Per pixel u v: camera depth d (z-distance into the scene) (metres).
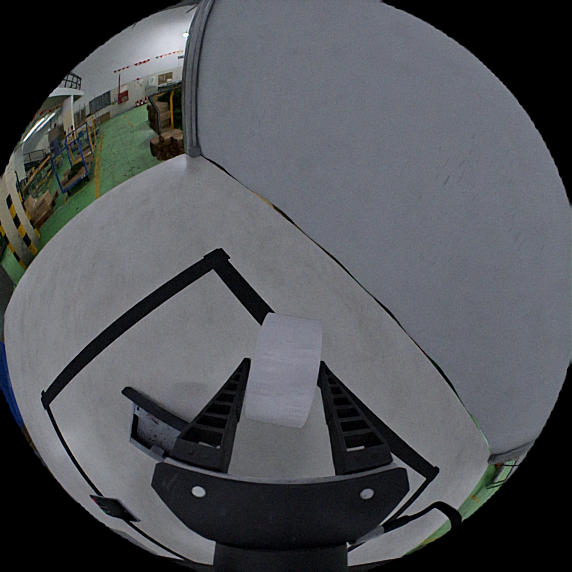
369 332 0.391
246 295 0.392
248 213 0.504
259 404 0.135
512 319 0.166
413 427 0.289
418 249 0.290
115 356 0.281
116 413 0.225
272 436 0.271
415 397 0.326
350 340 0.377
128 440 0.204
